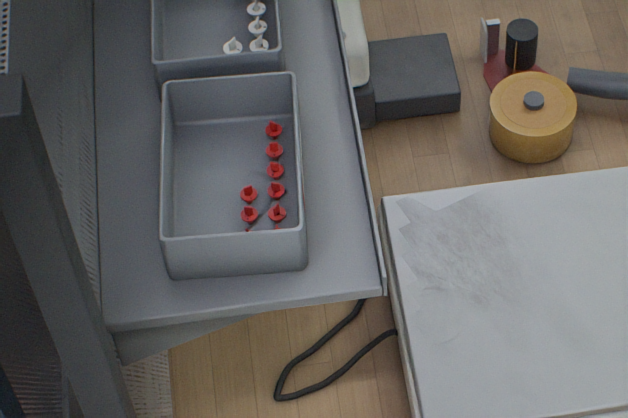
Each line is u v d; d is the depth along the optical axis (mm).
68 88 1042
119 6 1151
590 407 1364
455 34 1737
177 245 962
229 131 1071
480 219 1486
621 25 1749
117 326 982
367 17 1753
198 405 1448
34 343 1230
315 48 1123
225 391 1457
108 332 987
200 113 1068
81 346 907
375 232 1008
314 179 1049
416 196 1503
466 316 1420
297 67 1112
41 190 771
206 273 993
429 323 1415
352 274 1003
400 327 1433
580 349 1399
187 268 986
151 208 1034
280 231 961
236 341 1491
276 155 1045
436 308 1425
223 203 1033
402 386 1462
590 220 1486
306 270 1004
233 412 1444
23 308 1200
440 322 1416
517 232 1477
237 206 1032
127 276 1001
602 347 1401
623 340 1405
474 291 1436
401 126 1654
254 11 1128
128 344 1039
